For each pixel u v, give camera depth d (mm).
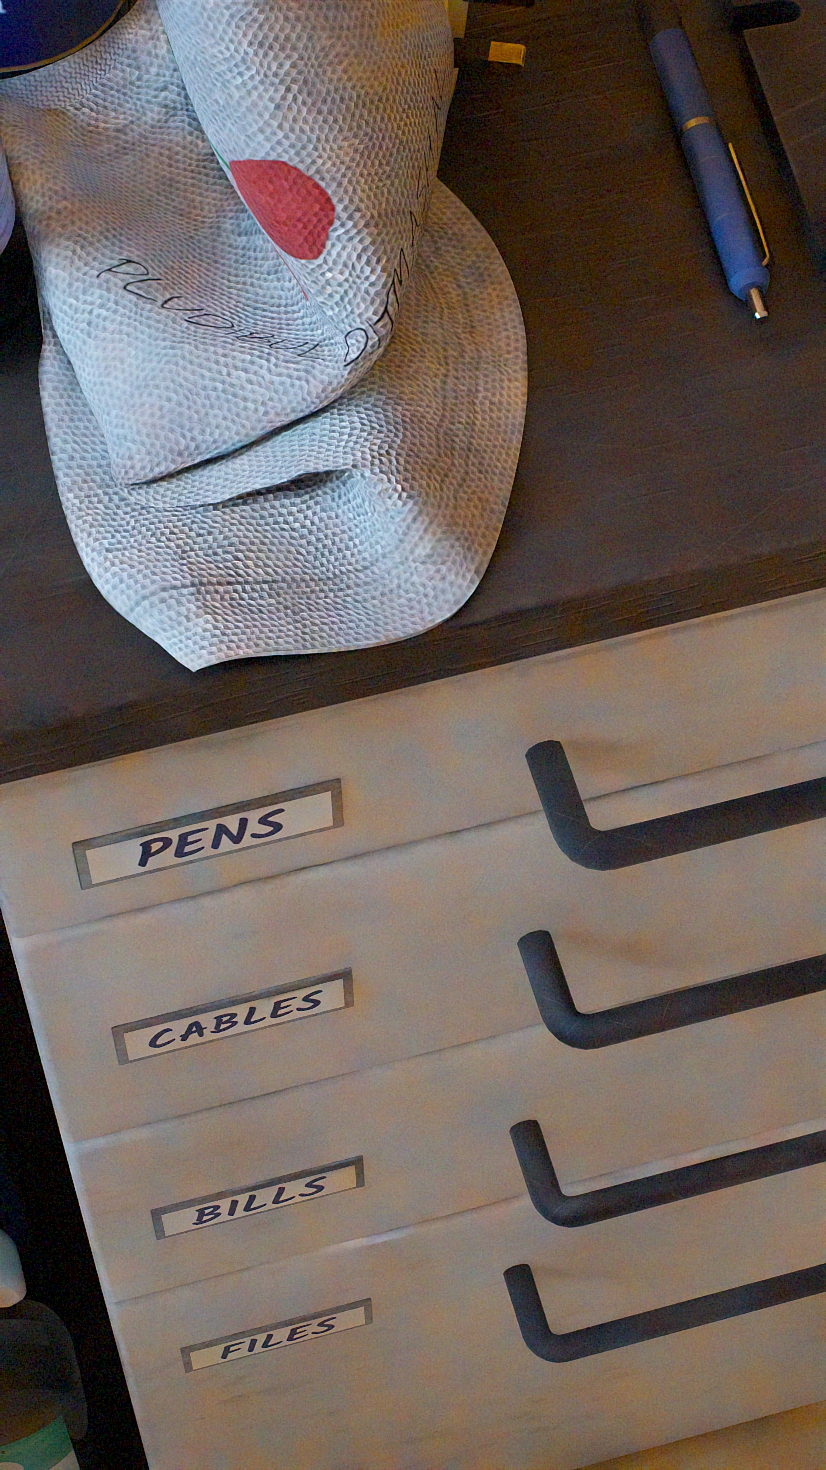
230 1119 897
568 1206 942
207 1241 969
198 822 745
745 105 746
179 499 676
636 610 682
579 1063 931
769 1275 1142
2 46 723
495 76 752
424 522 664
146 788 728
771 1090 991
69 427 688
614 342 708
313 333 677
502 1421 1201
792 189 726
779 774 809
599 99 748
